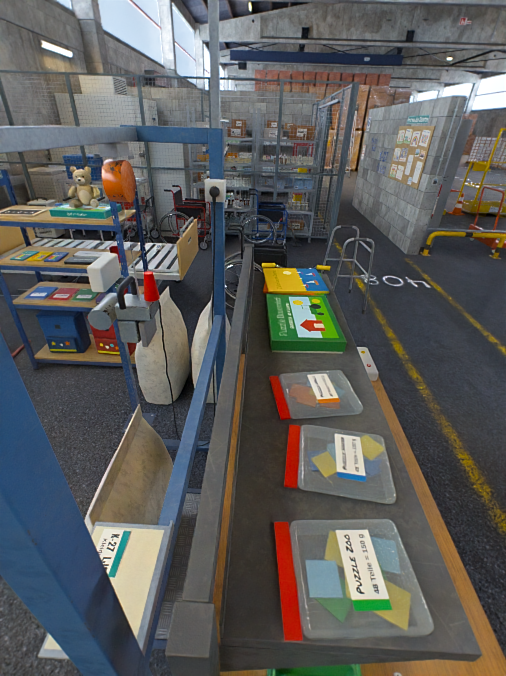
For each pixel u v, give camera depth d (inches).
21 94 261.50
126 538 27.57
